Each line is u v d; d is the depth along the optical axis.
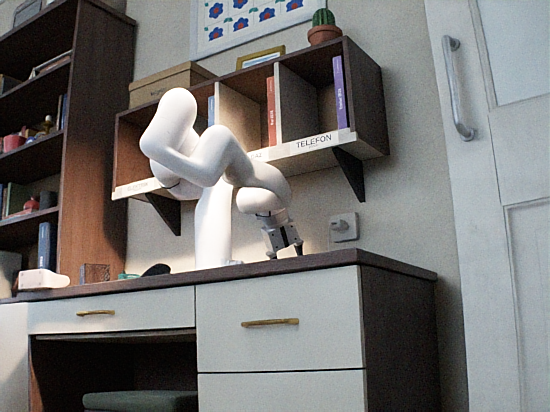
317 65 1.818
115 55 2.411
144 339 1.756
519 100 1.089
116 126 2.120
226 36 2.235
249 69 1.835
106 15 2.395
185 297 1.435
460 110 1.105
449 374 1.569
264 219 1.667
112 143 2.328
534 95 1.078
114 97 2.374
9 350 2.065
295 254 1.902
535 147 1.046
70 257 2.059
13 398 2.008
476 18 1.168
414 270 1.469
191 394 1.621
